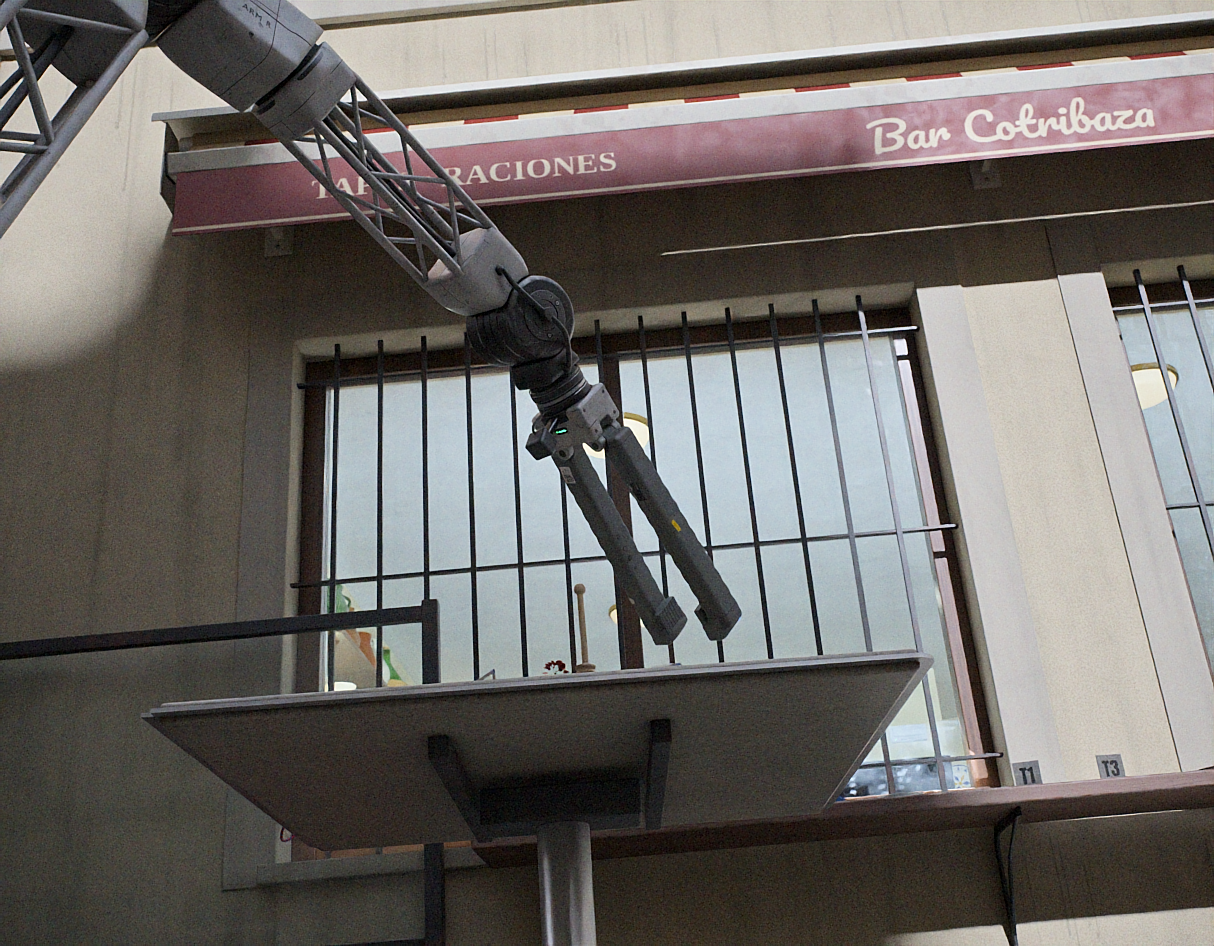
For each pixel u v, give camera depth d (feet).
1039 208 12.009
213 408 11.614
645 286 11.867
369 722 4.065
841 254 11.893
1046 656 10.282
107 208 12.590
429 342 12.058
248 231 12.387
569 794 4.825
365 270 12.132
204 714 3.934
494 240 4.513
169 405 11.652
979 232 11.937
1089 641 10.312
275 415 11.525
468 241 4.564
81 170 12.798
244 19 3.910
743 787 5.385
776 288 11.782
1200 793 9.032
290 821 5.327
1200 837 9.658
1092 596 10.462
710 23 13.132
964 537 10.743
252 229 12.394
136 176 12.730
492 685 3.921
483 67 13.057
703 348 11.742
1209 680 10.111
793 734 4.619
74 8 3.530
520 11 13.335
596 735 4.423
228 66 3.989
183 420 11.581
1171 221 11.847
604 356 11.759
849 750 4.913
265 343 11.837
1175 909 9.463
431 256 12.156
